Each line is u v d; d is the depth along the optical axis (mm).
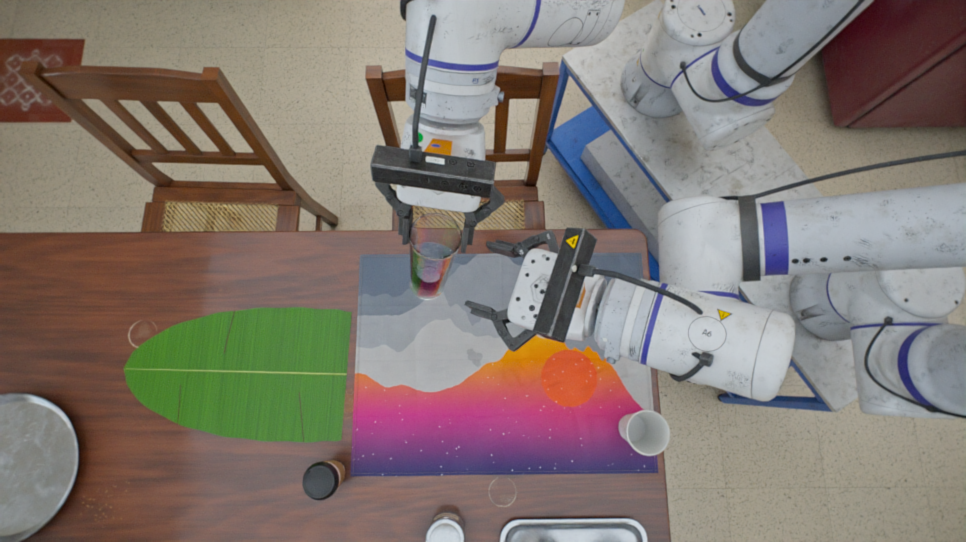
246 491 1039
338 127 2032
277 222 1466
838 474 1775
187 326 1106
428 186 533
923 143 2037
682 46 1140
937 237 589
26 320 1107
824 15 844
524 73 1065
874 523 1744
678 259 702
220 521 1027
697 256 689
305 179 1986
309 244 1148
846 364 1254
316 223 1758
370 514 1032
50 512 1025
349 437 1062
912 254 606
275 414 1070
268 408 1072
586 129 1876
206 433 1062
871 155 2025
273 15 2135
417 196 623
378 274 1134
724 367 550
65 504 1032
